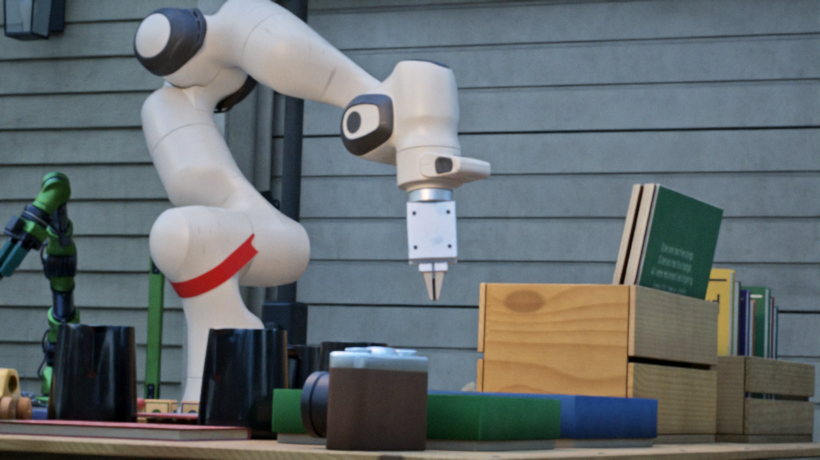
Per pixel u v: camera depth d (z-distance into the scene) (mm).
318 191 6582
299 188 4358
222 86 3191
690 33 6162
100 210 6623
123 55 6631
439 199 2845
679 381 2708
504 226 6335
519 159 6334
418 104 2853
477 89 6411
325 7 6625
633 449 2222
